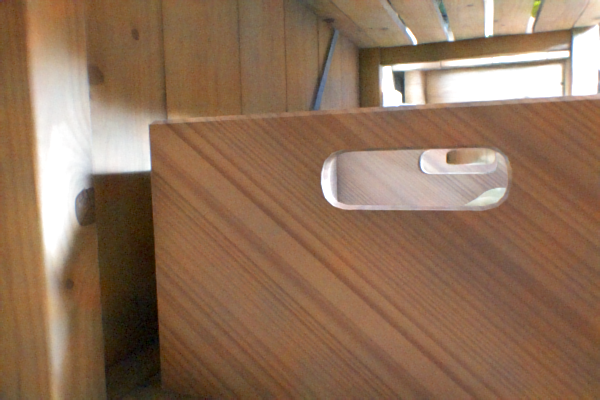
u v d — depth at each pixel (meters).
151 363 0.362
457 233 0.250
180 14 0.451
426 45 1.020
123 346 0.381
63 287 0.272
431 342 0.258
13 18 0.254
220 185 0.291
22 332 0.270
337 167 0.652
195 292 0.302
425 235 0.255
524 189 0.238
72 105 0.278
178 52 0.448
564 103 0.230
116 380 0.336
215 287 0.298
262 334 0.290
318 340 0.279
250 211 0.286
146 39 0.406
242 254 0.290
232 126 0.285
